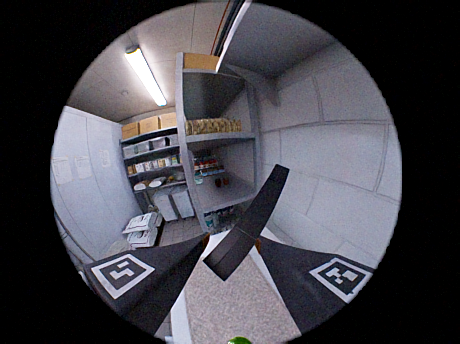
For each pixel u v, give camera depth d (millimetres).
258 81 258
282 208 441
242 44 109
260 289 158
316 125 201
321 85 118
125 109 891
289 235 391
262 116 436
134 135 1102
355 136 92
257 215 78
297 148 304
